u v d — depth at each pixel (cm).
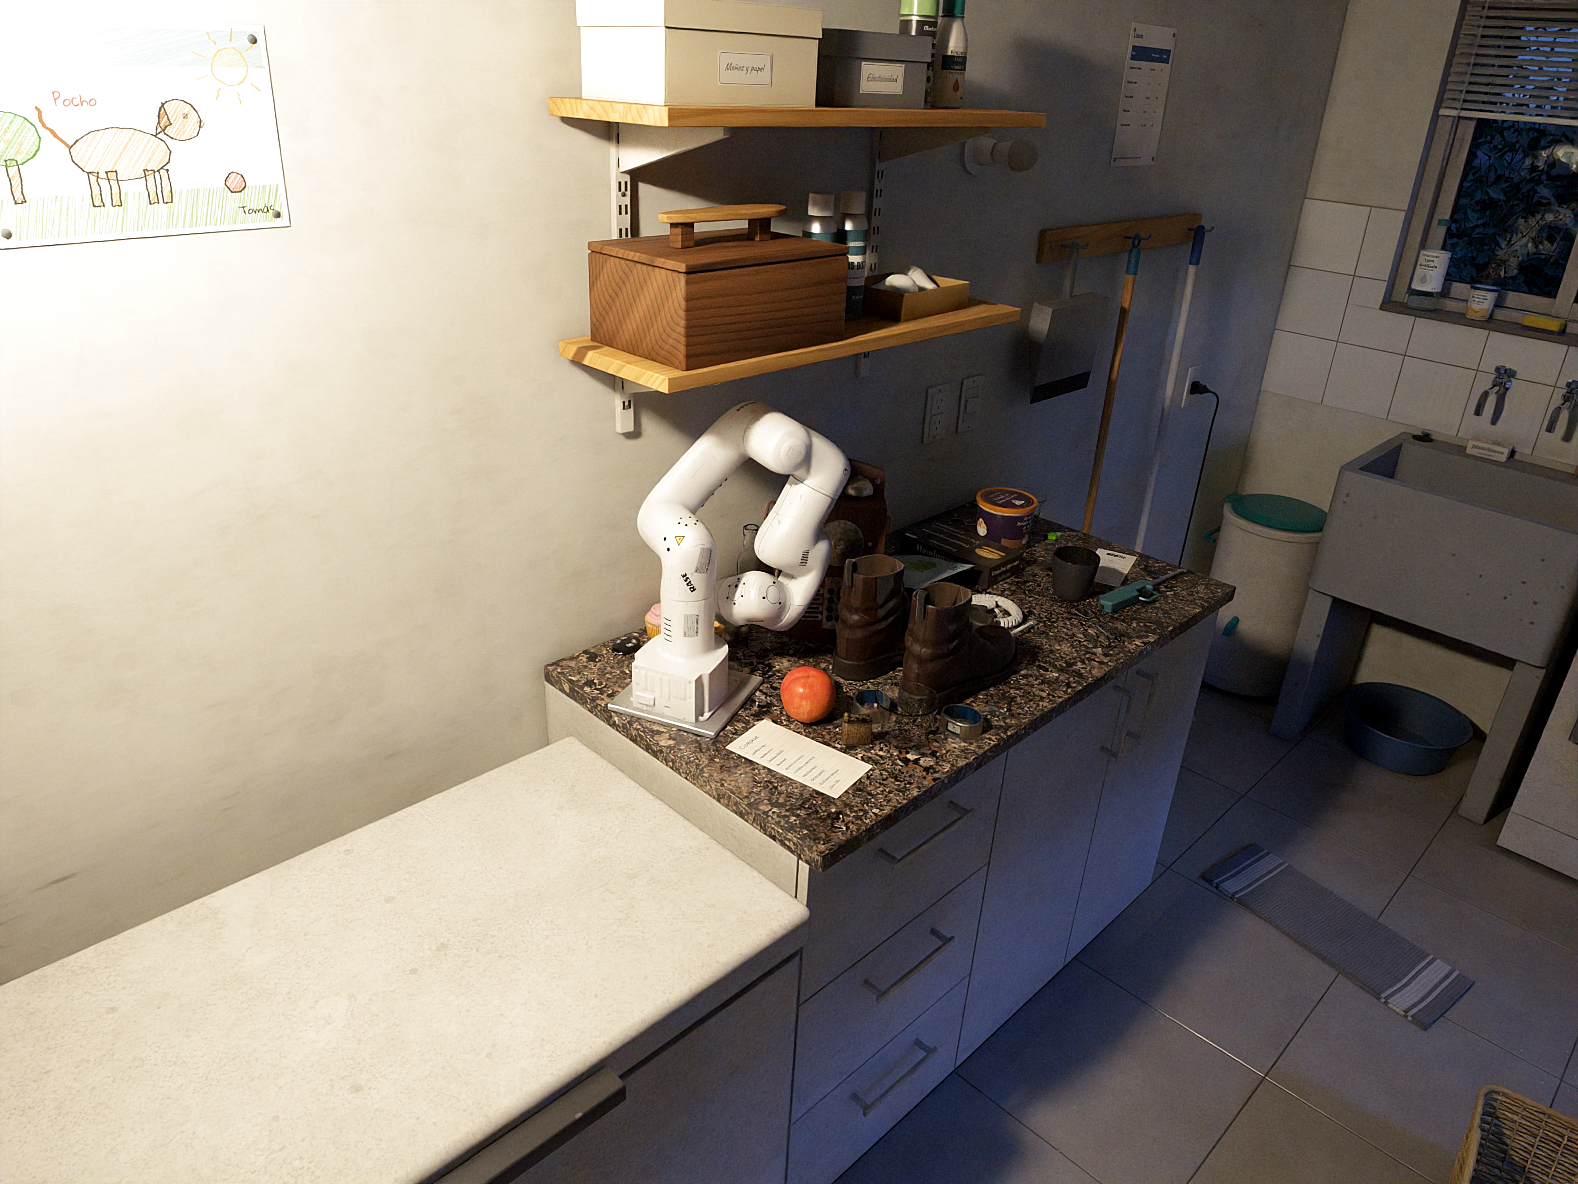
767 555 159.8
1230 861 272.2
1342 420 336.8
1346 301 325.7
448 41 127.8
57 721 122.4
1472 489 303.5
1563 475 292.6
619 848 140.8
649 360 144.2
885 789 146.7
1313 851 278.8
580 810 147.5
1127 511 309.9
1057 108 219.6
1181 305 290.1
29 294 106.5
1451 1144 200.4
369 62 122.3
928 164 197.2
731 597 162.4
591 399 161.4
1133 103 239.0
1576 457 293.9
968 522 235.2
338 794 153.2
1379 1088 211.8
